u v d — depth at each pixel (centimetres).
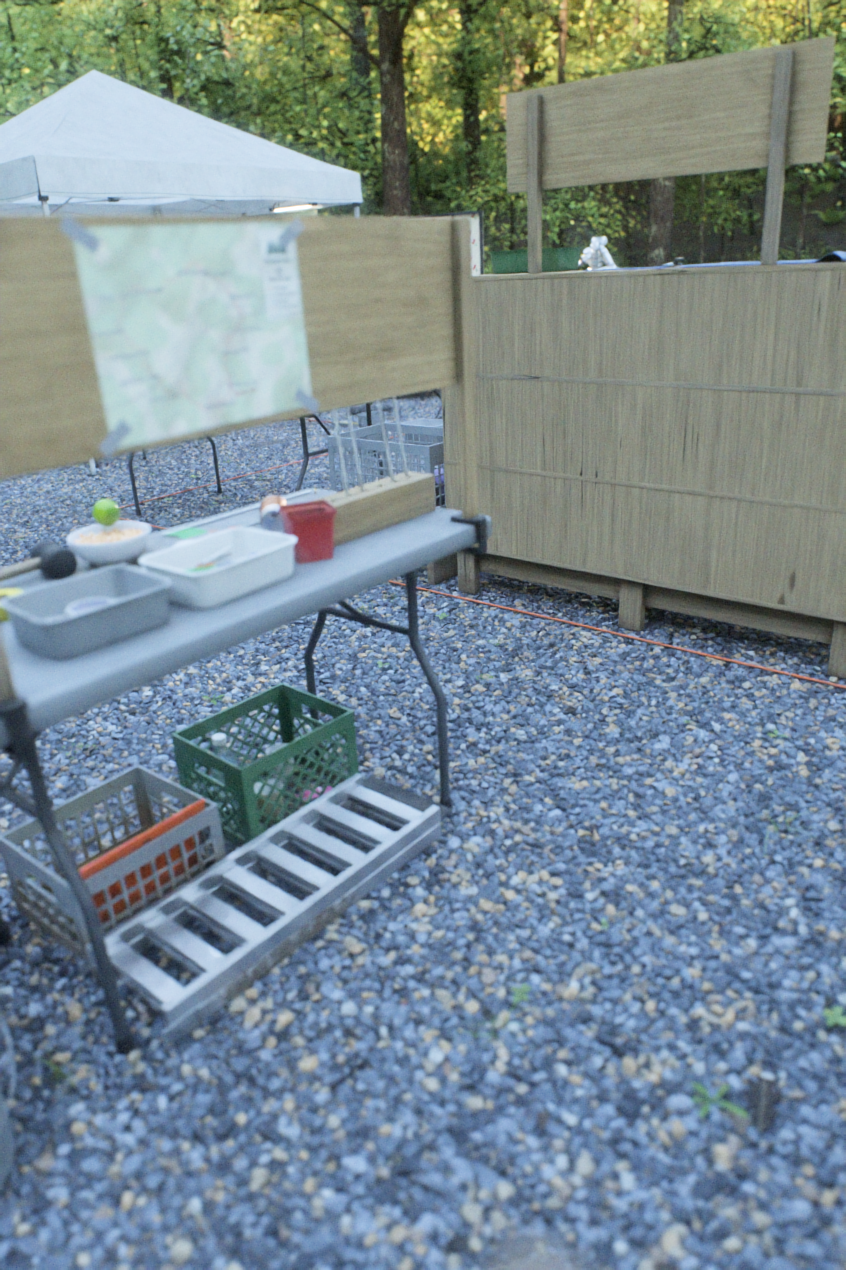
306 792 228.9
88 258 116.3
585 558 321.6
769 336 255.4
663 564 302.2
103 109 672.4
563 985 165.5
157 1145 138.8
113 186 597.0
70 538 177.1
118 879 175.3
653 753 241.8
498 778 234.5
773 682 279.3
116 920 177.2
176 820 184.6
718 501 282.1
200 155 670.9
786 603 278.8
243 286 136.5
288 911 179.3
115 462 679.4
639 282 274.8
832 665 278.8
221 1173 133.8
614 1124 137.8
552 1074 147.9
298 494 225.4
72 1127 142.1
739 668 288.8
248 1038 158.2
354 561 172.5
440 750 214.3
